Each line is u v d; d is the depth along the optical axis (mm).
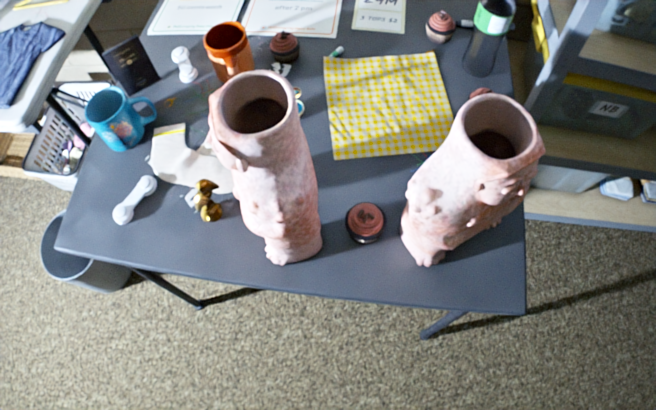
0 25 1001
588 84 851
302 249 656
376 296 660
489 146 599
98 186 753
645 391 1196
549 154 1047
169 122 808
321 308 1381
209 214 700
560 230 1467
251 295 1403
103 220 723
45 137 1479
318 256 689
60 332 1342
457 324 1345
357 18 911
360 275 675
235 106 508
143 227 716
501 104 469
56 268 1234
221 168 755
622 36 747
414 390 1261
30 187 1599
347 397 1259
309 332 1349
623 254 1416
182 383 1279
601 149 1052
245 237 705
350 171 752
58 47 928
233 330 1354
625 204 1373
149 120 786
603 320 1319
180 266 686
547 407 1210
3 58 923
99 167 771
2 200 1577
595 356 1268
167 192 744
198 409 1244
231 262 688
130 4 1282
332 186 741
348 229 669
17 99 863
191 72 842
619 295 1352
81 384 1265
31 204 1565
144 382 1277
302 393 1267
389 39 883
